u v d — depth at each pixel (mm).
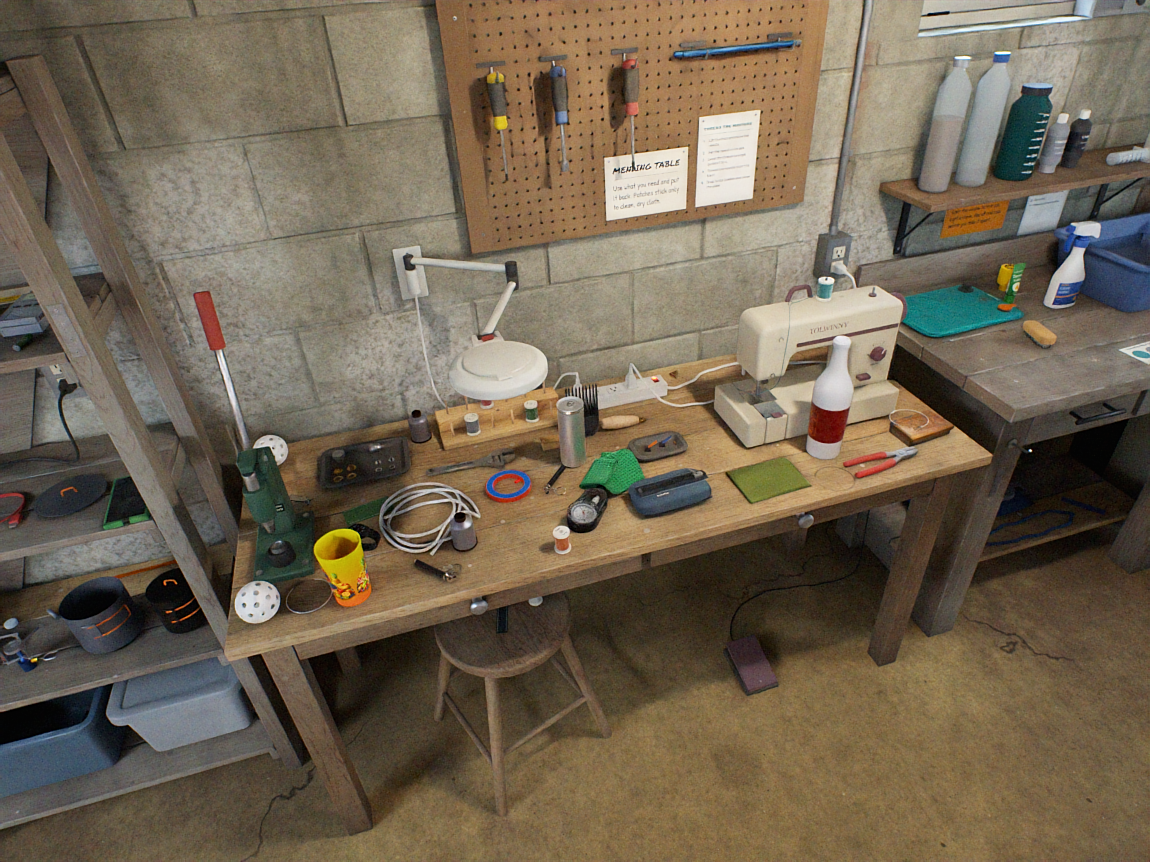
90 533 1331
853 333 1586
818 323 1543
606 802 1760
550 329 1813
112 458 1523
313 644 1348
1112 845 1626
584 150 1565
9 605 1709
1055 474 2398
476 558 1398
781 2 1517
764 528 1551
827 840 1664
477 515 1448
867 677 2010
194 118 1345
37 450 1561
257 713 1716
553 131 1524
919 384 1920
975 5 1778
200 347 1585
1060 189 1792
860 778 1779
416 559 1404
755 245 1855
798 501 1487
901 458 1571
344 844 1709
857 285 1980
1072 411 1709
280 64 1338
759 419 1603
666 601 2267
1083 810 1691
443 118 1477
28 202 1049
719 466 1594
